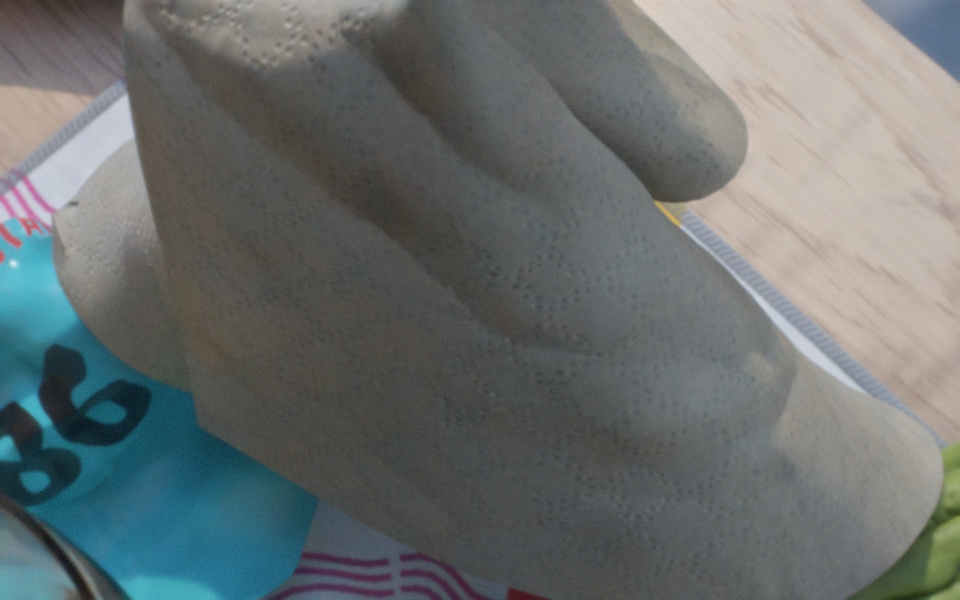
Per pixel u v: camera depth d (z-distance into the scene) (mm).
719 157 362
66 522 473
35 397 452
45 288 444
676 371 360
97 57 525
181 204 372
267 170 348
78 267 438
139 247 415
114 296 430
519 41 333
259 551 463
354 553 475
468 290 346
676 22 519
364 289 357
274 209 354
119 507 478
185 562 467
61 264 441
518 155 324
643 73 349
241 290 380
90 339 445
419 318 356
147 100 357
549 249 337
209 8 337
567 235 336
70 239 441
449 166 328
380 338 365
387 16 315
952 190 499
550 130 324
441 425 376
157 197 375
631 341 352
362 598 471
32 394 452
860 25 515
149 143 365
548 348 351
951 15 1222
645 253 345
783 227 498
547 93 323
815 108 508
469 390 365
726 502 380
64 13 530
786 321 488
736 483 379
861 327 489
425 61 315
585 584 397
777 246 497
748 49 515
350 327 367
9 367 453
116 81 522
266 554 462
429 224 338
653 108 351
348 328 368
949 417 480
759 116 509
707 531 383
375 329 364
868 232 497
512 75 316
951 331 487
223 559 464
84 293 437
